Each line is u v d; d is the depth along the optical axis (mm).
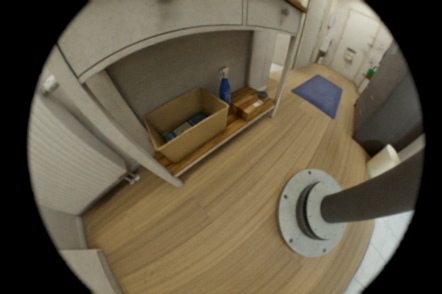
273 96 1131
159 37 146
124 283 238
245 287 314
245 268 379
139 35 119
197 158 559
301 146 770
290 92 1201
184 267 376
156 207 554
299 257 377
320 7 773
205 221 525
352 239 347
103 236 385
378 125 506
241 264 393
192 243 456
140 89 428
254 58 772
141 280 284
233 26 216
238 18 202
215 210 559
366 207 177
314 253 345
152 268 346
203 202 583
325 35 1614
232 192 613
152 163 354
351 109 1110
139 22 101
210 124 501
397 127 335
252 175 666
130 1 62
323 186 464
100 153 342
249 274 357
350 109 1106
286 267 356
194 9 137
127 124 481
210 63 589
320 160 697
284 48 1502
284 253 405
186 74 546
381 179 153
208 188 628
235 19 201
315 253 343
